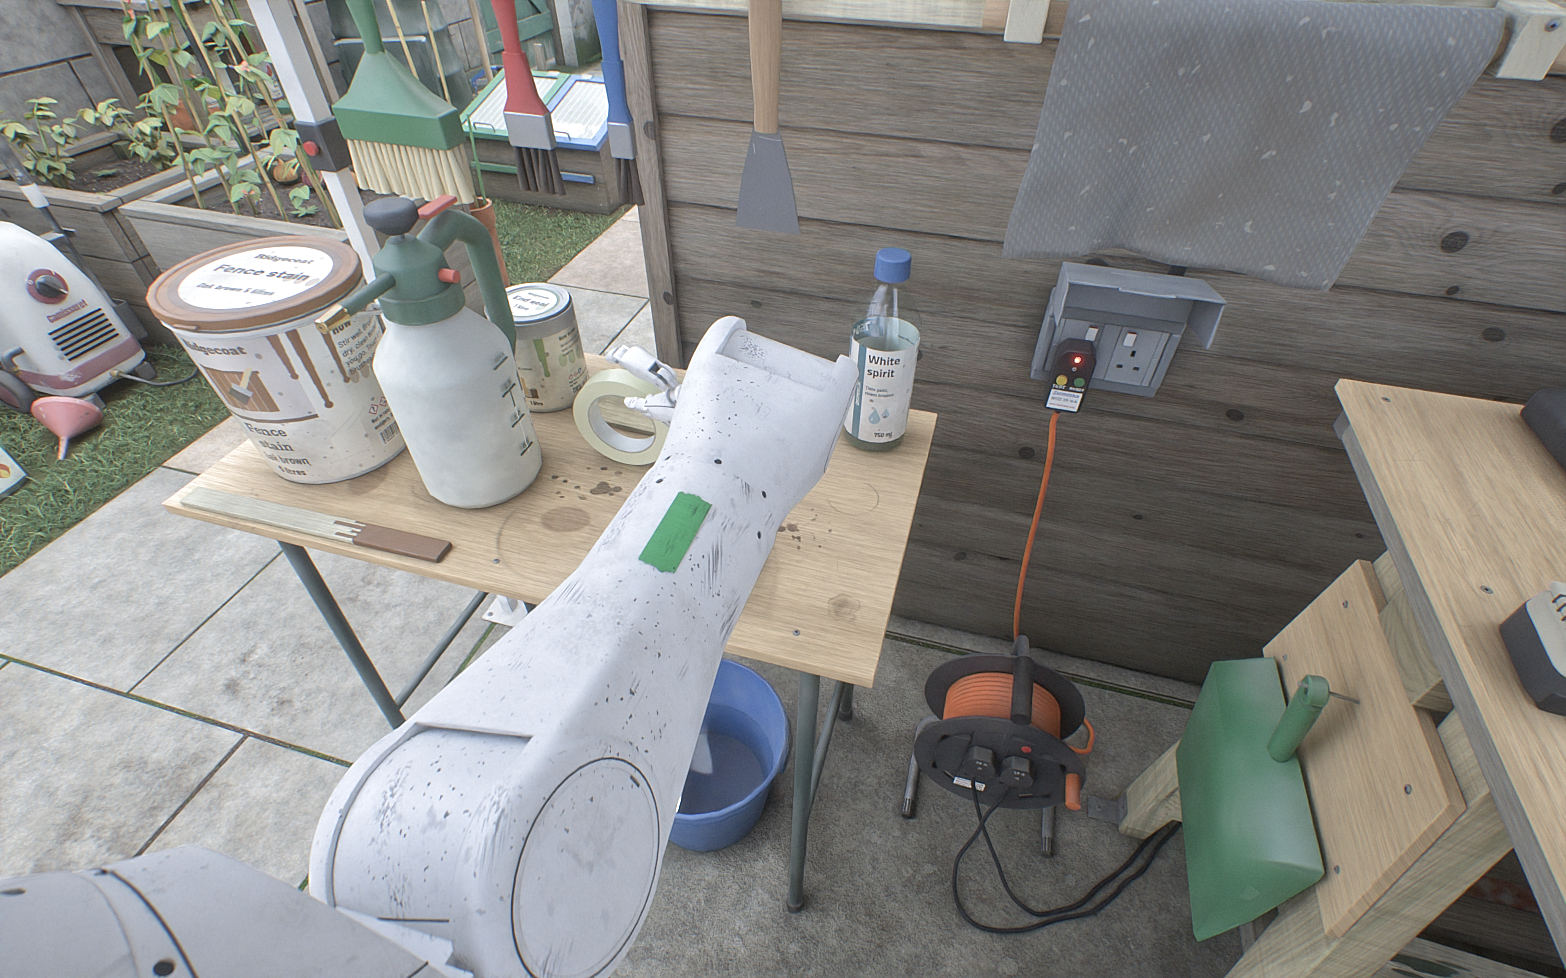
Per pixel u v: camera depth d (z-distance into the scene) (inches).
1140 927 45.86
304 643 60.72
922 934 45.43
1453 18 20.47
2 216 85.49
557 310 34.02
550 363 34.98
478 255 29.65
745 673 49.39
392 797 9.63
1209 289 34.24
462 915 8.33
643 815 10.62
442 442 28.75
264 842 49.03
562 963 9.10
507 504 31.88
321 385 29.66
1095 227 26.30
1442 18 20.52
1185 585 51.95
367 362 31.00
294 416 29.94
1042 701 46.48
